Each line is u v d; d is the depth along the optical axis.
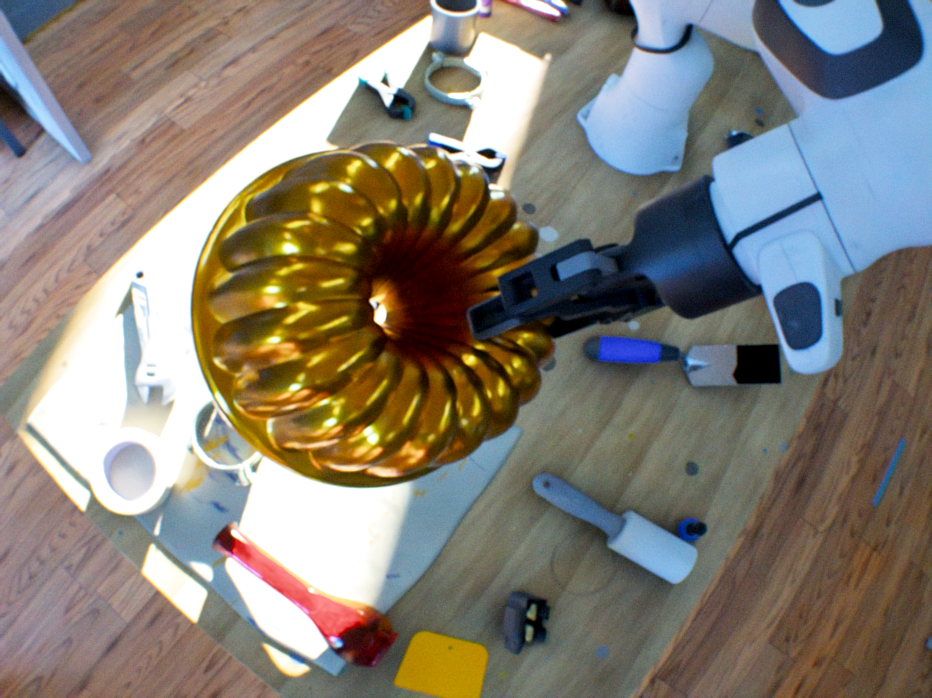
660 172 0.898
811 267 0.247
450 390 0.344
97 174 1.748
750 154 0.263
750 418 0.774
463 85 0.914
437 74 0.917
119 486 0.653
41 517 1.378
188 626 1.344
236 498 0.669
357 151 0.366
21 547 1.340
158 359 0.701
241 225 0.369
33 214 1.675
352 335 0.316
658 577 0.690
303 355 0.313
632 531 0.656
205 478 0.672
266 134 0.844
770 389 0.793
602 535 0.702
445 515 0.690
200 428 0.691
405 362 0.341
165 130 1.830
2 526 1.349
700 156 0.922
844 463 1.689
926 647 1.497
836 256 0.247
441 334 0.393
